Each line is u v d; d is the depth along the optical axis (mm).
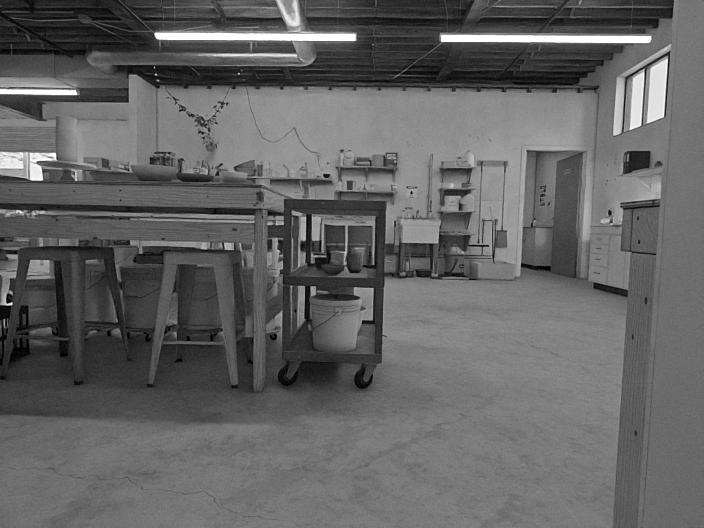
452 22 5808
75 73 7116
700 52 499
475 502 1257
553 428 1747
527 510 1226
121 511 1181
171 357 2564
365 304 4532
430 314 4072
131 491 1271
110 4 5479
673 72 542
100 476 1342
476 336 3256
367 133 7638
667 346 540
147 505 1209
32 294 2878
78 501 1219
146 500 1231
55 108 10534
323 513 1193
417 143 7615
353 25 6129
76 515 1161
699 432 485
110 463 1416
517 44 6816
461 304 4673
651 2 5396
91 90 9400
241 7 5658
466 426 1746
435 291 5633
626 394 928
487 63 7389
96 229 2036
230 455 1483
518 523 1170
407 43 6655
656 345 561
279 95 7655
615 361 2695
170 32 5412
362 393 2072
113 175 2775
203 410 1839
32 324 2899
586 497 1293
